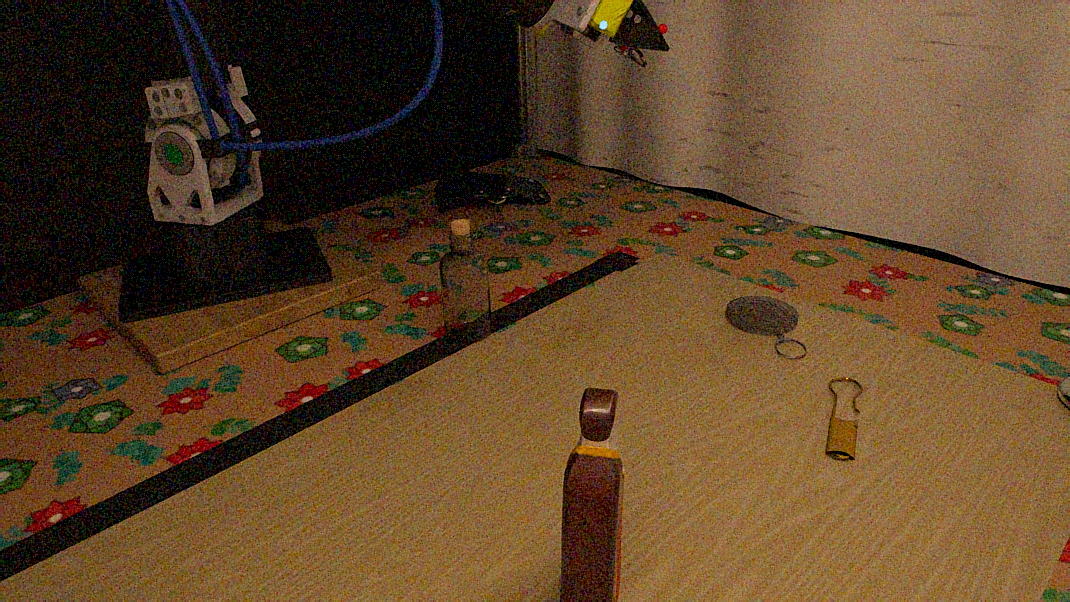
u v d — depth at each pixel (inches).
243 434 20.01
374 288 27.54
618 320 25.00
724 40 33.24
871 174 30.12
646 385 21.51
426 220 33.95
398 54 153.18
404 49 153.81
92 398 21.74
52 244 118.61
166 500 17.69
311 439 19.67
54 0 108.45
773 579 15.12
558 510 17.08
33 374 23.01
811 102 30.36
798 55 30.11
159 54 22.68
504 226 33.03
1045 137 25.07
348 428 20.06
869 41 28.32
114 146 120.61
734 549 15.87
